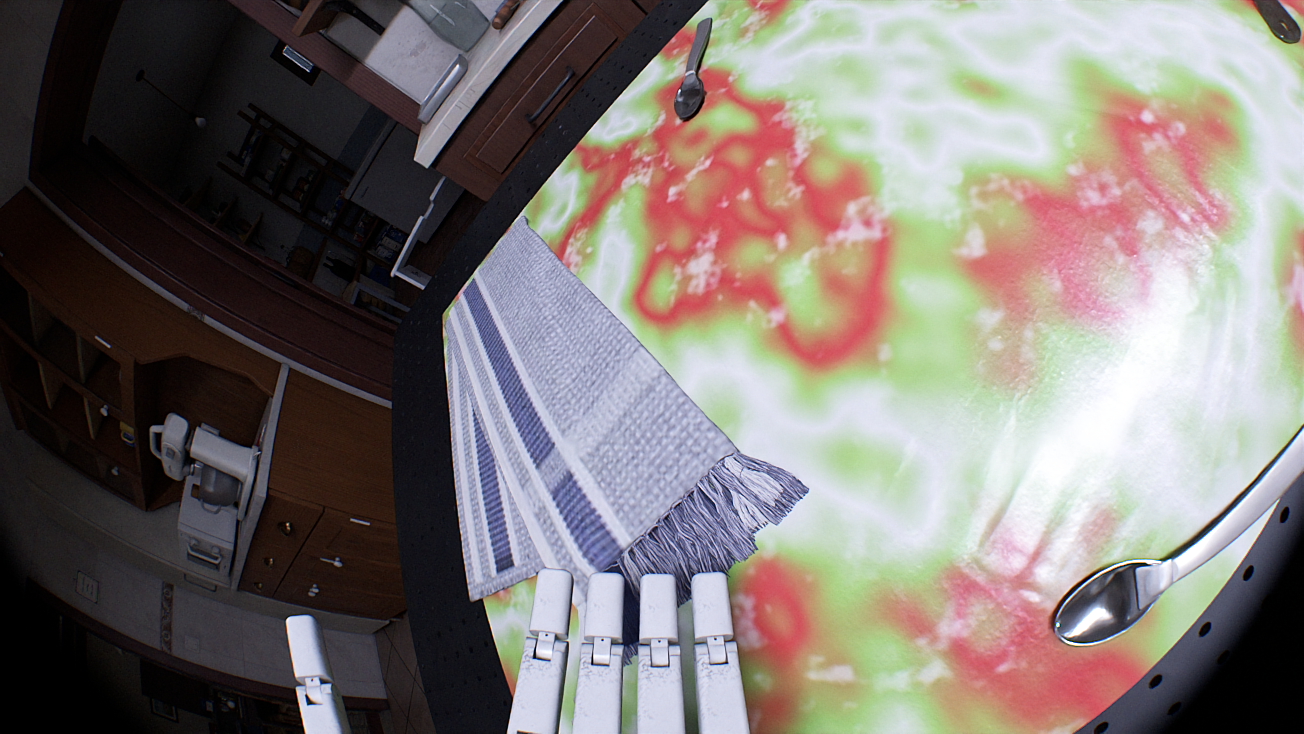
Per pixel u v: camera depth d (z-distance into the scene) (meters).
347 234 3.699
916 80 0.224
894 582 0.116
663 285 0.286
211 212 2.867
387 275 3.836
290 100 2.931
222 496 0.725
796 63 0.304
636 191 0.358
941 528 0.117
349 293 2.154
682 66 0.411
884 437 0.154
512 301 0.385
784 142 0.275
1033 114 0.163
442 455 0.365
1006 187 0.162
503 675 0.188
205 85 2.463
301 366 1.151
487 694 0.183
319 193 3.408
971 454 0.125
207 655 0.602
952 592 0.099
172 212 0.943
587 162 0.439
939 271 0.171
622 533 0.203
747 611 0.144
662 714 0.081
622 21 0.688
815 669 0.110
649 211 0.334
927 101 0.213
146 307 0.738
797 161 0.260
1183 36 0.098
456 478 0.323
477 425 0.340
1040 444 0.107
